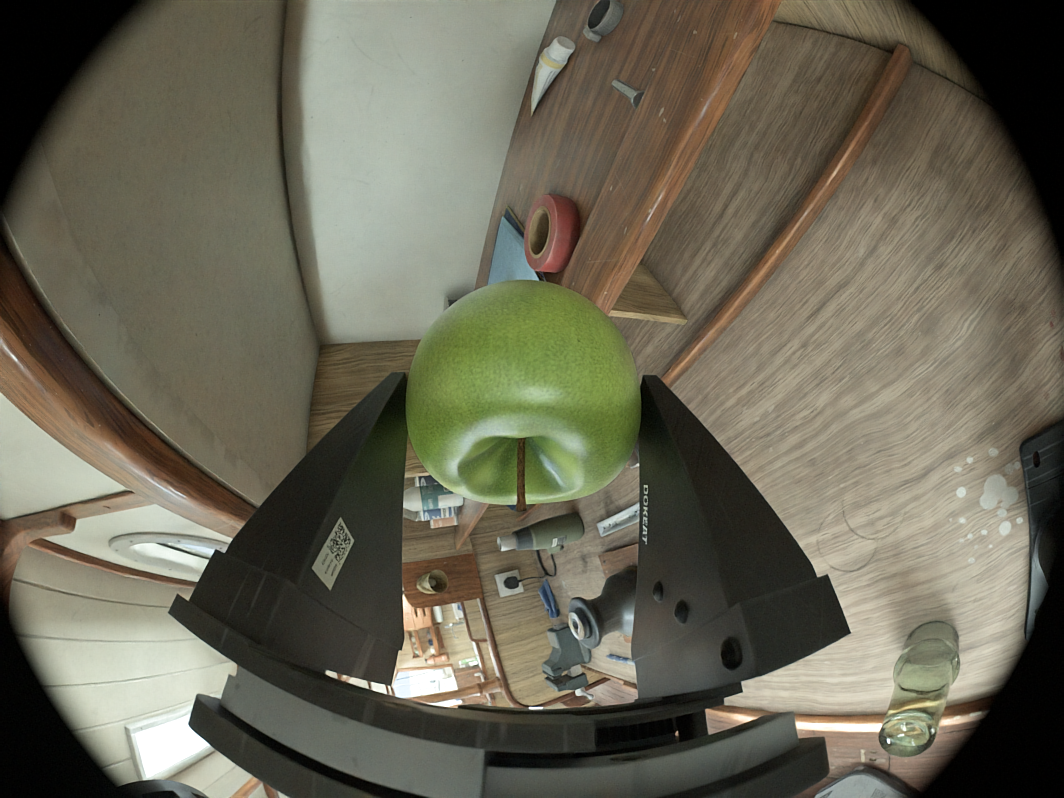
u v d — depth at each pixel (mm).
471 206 376
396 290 462
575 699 2331
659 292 433
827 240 198
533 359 70
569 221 192
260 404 261
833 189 166
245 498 208
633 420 83
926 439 123
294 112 188
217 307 171
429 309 516
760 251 282
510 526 1135
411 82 211
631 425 82
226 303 185
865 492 183
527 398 71
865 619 147
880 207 129
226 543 266
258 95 129
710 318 374
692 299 399
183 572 280
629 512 555
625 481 581
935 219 78
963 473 81
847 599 176
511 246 312
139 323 84
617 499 606
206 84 64
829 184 162
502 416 73
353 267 399
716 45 56
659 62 84
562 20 152
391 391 92
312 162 249
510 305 77
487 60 208
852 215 162
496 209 370
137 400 85
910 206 98
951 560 75
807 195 188
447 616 3166
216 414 175
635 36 97
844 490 206
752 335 315
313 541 51
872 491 175
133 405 82
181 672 221
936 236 83
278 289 300
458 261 450
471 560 1009
